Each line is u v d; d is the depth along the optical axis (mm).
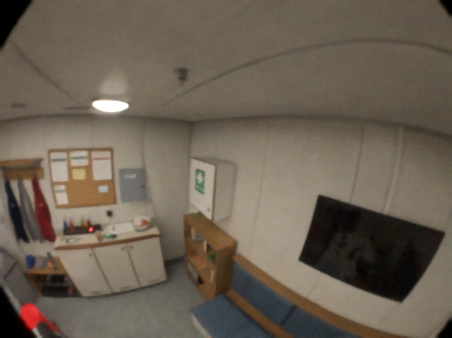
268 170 1039
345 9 96
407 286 267
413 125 366
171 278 1733
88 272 900
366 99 359
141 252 1343
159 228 1829
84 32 118
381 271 409
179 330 978
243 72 387
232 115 1179
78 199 1083
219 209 1249
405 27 58
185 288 1614
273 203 1014
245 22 179
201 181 1312
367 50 156
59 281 632
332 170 717
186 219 1560
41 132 683
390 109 347
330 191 726
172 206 1916
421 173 357
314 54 234
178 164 1875
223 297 1195
